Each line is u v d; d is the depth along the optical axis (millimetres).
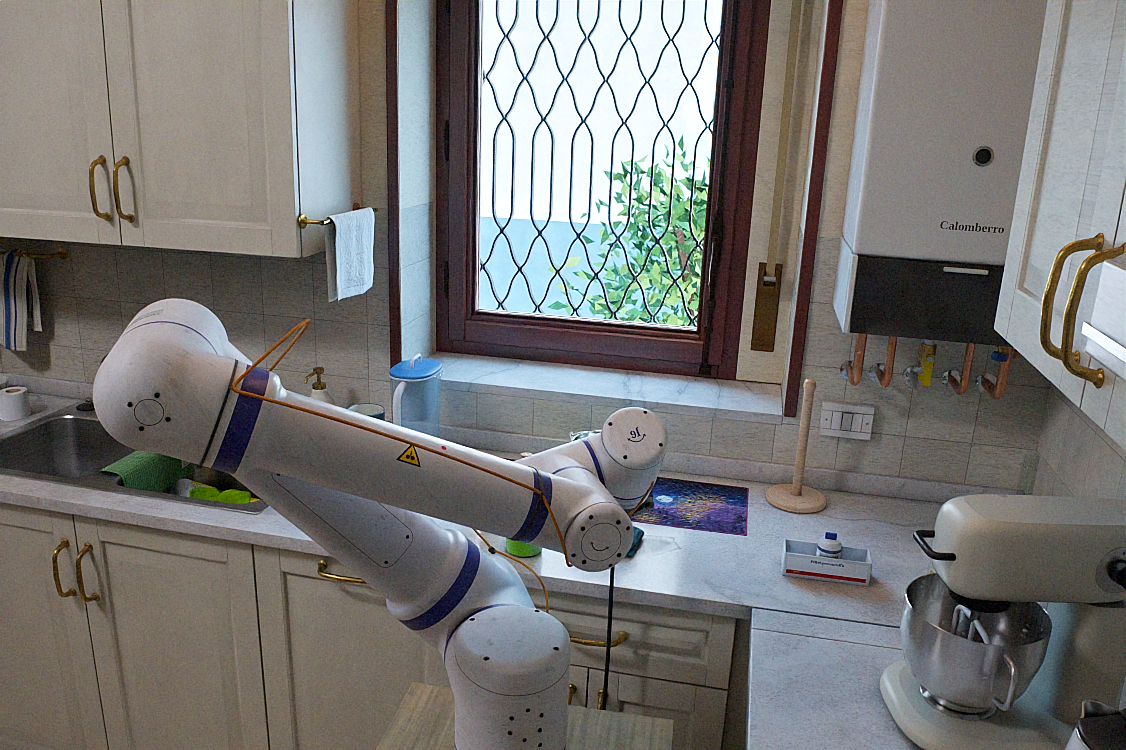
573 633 1716
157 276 2373
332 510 1177
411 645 1809
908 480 2052
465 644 1158
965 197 1610
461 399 2271
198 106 1855
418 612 1250
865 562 1717
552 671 1138
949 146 1593
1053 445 1885
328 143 1979
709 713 1694
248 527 1806
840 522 1935
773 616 1558
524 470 1144
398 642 1811
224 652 1929
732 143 2178
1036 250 1111
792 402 2073
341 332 2295
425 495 1072
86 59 1882
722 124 2185
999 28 1522
